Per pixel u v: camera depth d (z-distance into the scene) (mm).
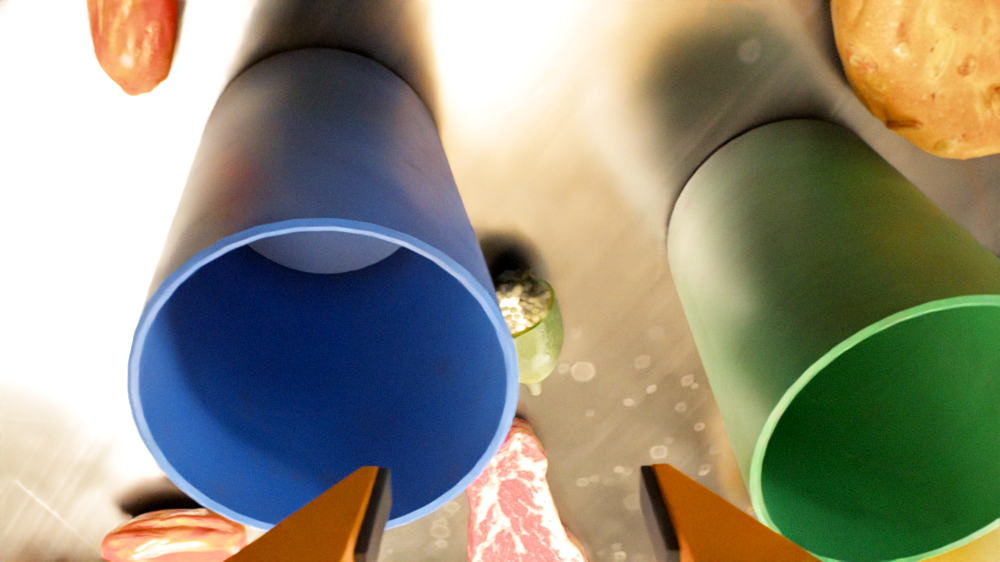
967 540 242
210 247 176
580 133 271
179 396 217
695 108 270
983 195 295
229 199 188
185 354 225
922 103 246
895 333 282
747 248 243
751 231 245
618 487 352
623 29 255
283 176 189
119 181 266
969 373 257
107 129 258
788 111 273
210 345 238
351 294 278
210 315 244
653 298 305
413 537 356
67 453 319
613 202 284
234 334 250
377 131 213
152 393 203
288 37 248
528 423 328
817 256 223
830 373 289
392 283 275
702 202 270
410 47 253
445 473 220
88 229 274
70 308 288
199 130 260
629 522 363
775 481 254
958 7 235
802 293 219
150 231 276
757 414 218
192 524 327
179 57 249
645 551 373
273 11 244
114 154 262
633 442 340
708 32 258
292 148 199
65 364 299
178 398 216
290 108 217
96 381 304
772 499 245
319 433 241
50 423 311
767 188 251
